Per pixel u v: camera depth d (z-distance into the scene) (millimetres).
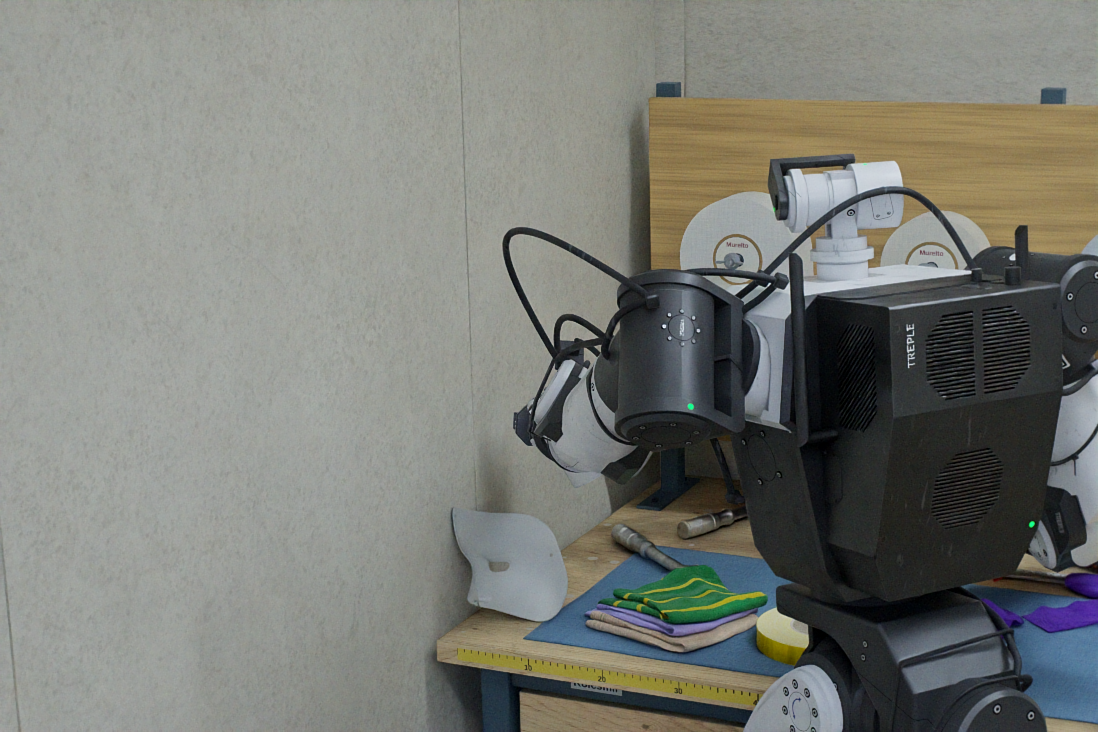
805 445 1813
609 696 2438
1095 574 2622
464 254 2504
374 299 2304
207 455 2017
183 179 1942
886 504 1779
